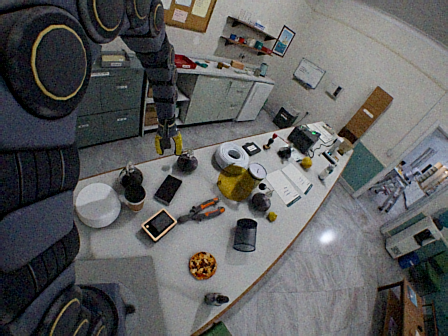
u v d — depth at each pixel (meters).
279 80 3.545
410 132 1.837
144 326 0.298
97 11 0.063
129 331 0.253
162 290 0.389
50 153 0.064
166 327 0.322
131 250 0.433
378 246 2.147
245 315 1.062
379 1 1.387
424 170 4.790
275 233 0.654
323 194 0.964
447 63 1.148
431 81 1.400
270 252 0.586
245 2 1.758
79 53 0.061
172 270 0.438
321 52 2.648
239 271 0.501
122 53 1.400
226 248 0.546
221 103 2.431
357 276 1.607
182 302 0.383
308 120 3.303
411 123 1.804
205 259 0.488
